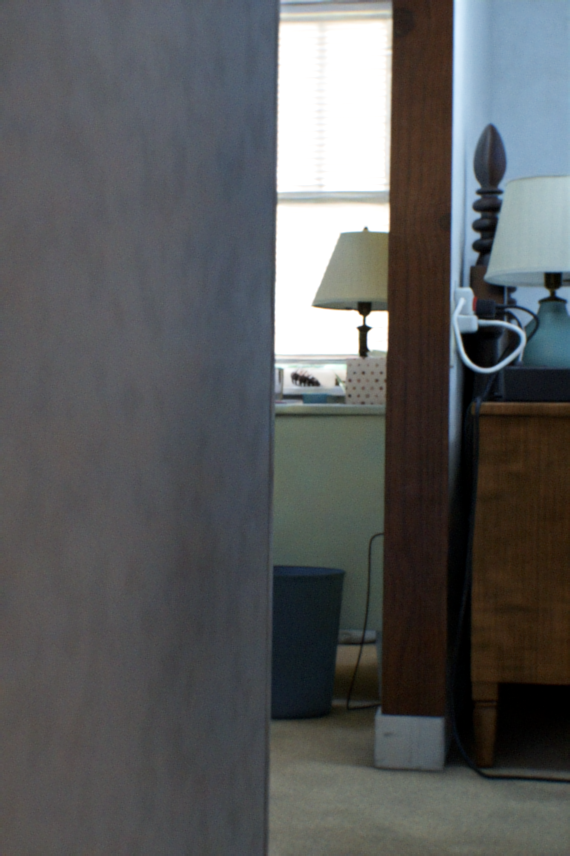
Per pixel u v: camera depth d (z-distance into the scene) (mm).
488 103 4231
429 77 2539
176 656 710
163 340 689
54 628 581
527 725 2970
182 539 716
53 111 575
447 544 2519
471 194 3290
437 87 2536
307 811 2213
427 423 2527
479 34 3588
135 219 655
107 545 630
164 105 687
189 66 718
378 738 2529
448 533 2609
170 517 700
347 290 3501
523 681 2519
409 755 2520
